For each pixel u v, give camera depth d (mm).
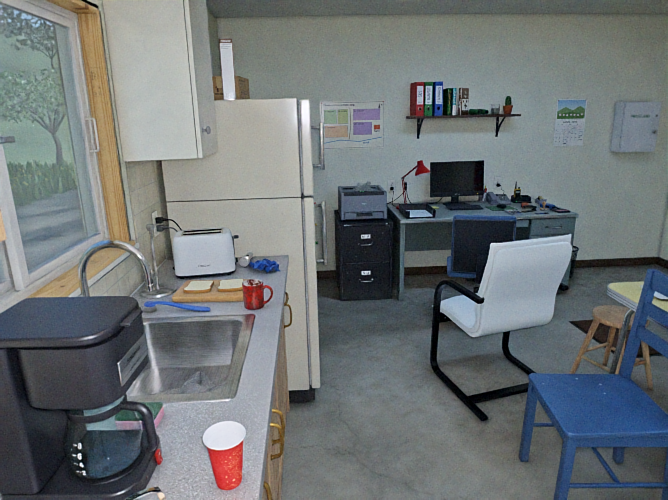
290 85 4255
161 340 1658
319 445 2347
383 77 4276
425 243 4621
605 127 4497
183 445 1016
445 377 2863
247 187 2341
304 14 4041
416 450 2292
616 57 4327
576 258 4844
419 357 3173
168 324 1648
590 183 4638
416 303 4076
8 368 761
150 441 870
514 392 2697
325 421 2532
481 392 2753
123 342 812
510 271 2368
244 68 4197
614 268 4817
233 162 2305
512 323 2550
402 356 3192
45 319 813
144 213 2090
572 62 4320
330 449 2316
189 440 1032
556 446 2283
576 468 2135
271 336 1518
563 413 1810
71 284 1424
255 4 3626
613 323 2583
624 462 2158
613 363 2344
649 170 4633
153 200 2219
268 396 1191
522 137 4484
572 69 4337
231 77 2301
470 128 4437
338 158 4451
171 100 1837
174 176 2309
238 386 1238
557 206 4236
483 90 4350
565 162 4569
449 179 4340
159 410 1094
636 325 1973
